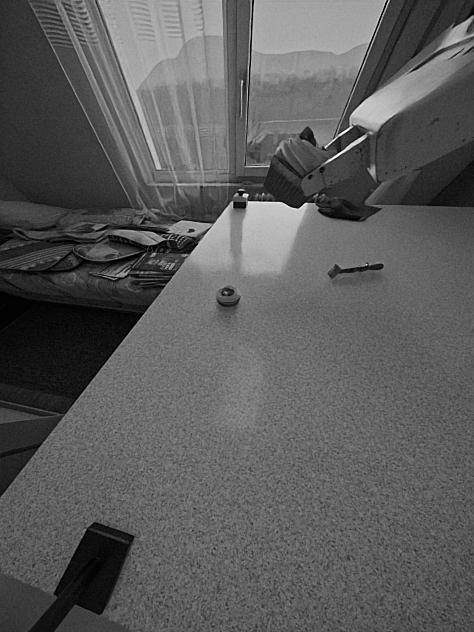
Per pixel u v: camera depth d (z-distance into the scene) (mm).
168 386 300
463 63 75
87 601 163
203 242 627
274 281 472
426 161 93
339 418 260
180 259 902
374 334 353
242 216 767
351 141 163
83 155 1228
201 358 332
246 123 986
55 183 1456
